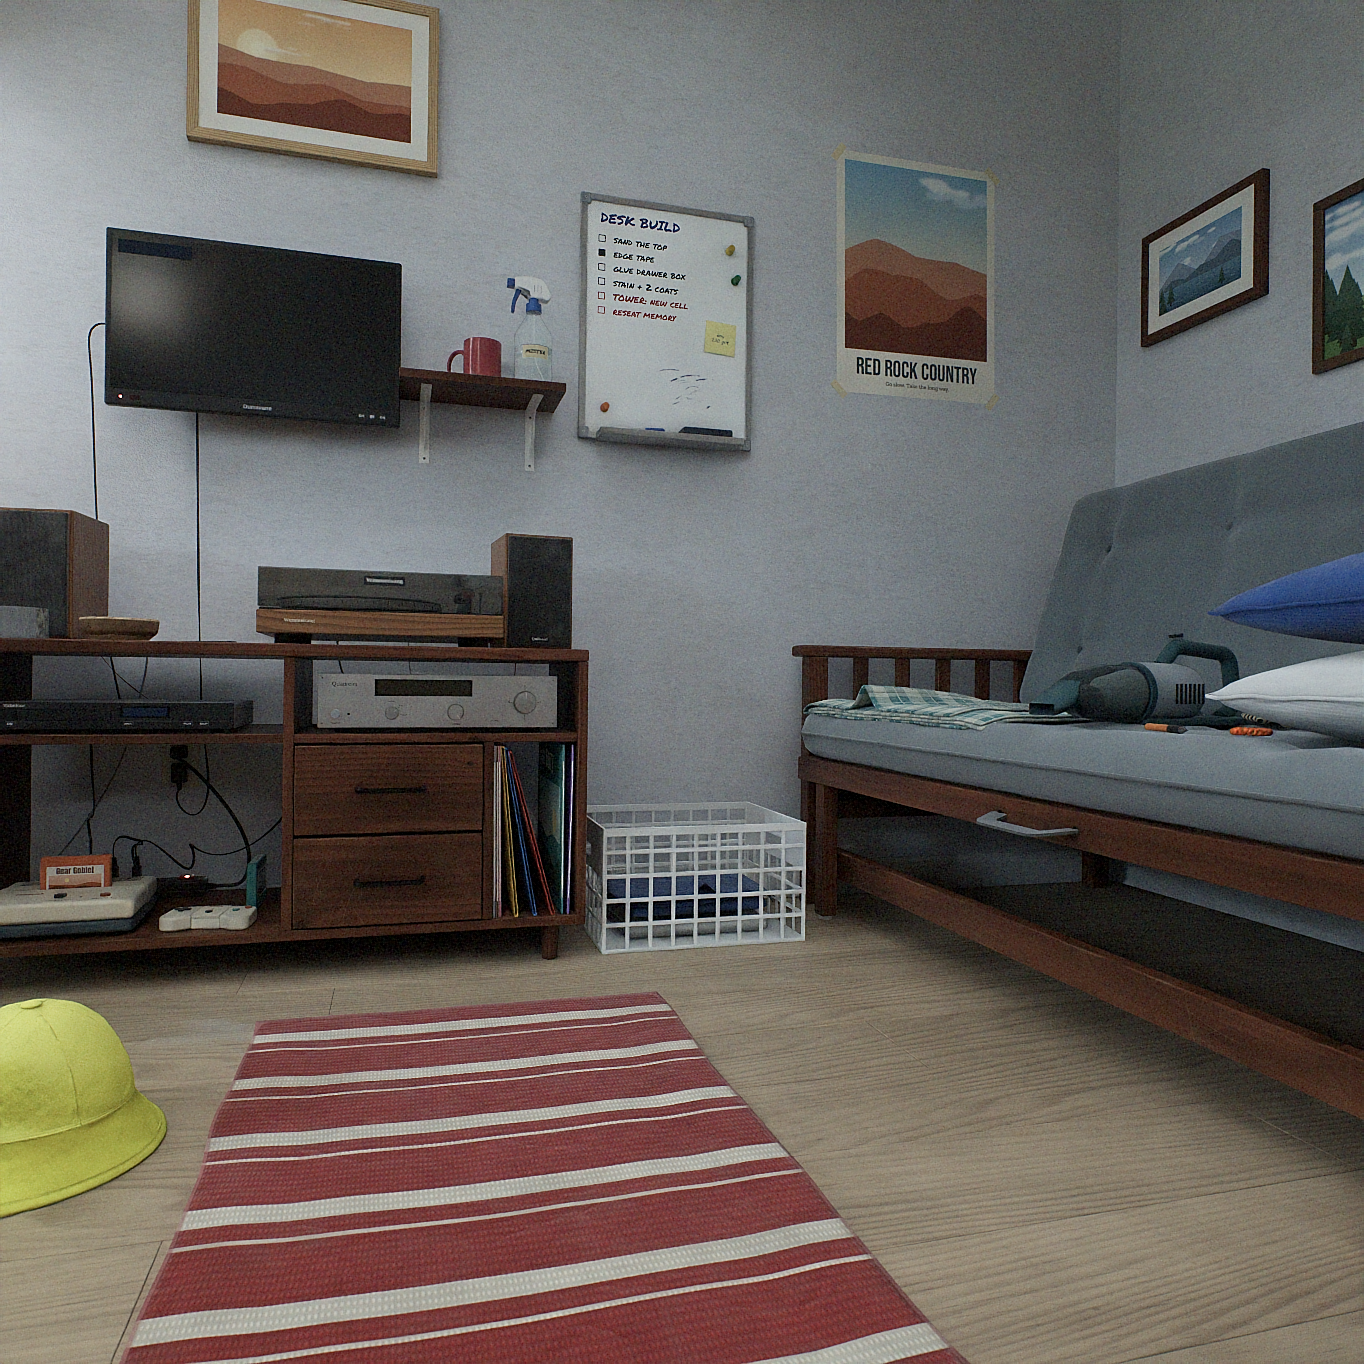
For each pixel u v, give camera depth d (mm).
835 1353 735
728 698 2291
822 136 2351
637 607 2229
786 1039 1398
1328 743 1145
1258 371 2160
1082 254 2558
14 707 1536
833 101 2359
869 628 2391
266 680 2012
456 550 2117
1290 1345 761
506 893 1866
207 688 1981
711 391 2266
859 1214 940
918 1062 1319
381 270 1989
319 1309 781
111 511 1931
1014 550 2504
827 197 2356
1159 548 2037
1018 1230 916
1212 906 2251
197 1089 1206
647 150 2231
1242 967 1784
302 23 2008
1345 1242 903
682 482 2258
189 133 1947
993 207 2482
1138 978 1250
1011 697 2504
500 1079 1233
